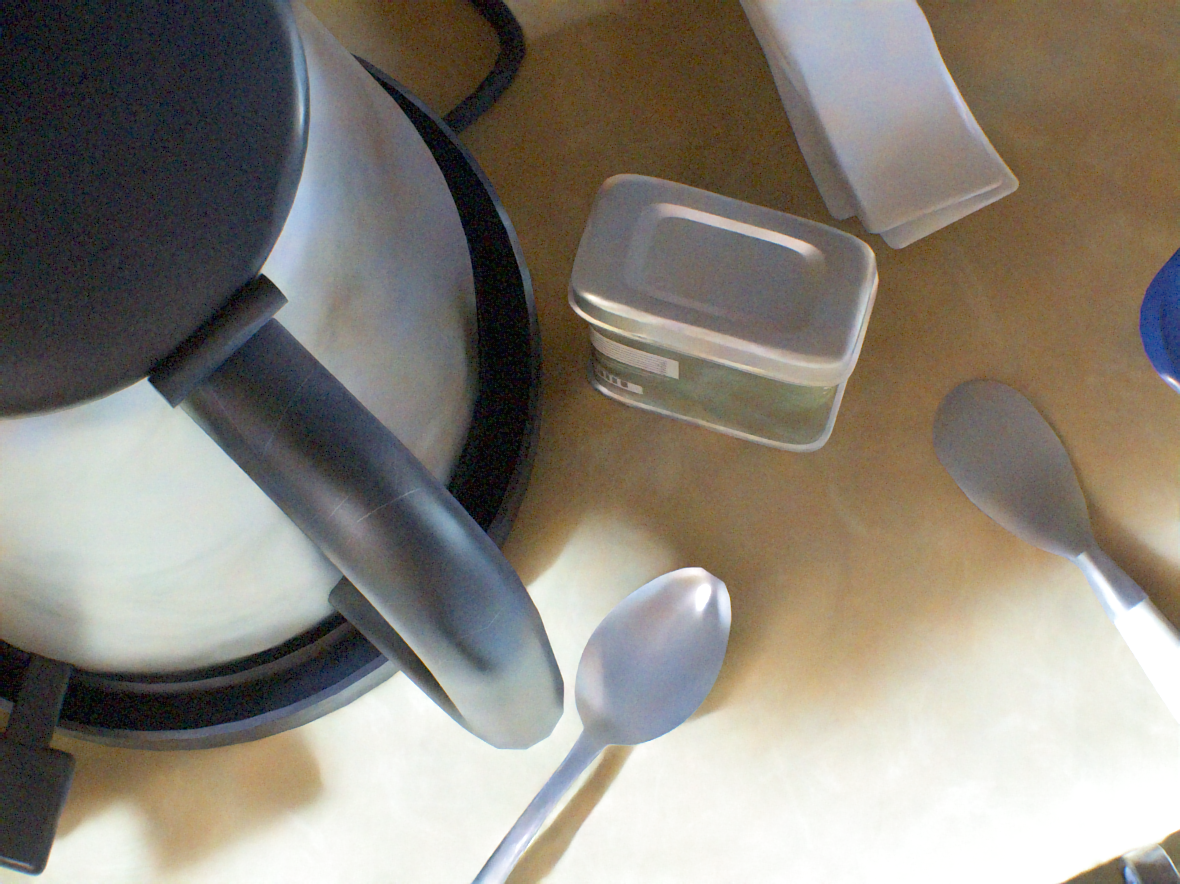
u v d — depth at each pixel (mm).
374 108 625
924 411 750
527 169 765
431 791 733
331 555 551
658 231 670
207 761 736
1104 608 732
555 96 769
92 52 549
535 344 732
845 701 735
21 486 577
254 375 551
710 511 746
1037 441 745
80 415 550
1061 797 728
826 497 746
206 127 547
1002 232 759
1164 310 742
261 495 616
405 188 633
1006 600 739
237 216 545
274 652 709
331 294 587
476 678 567
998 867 725
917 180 739
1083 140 764
